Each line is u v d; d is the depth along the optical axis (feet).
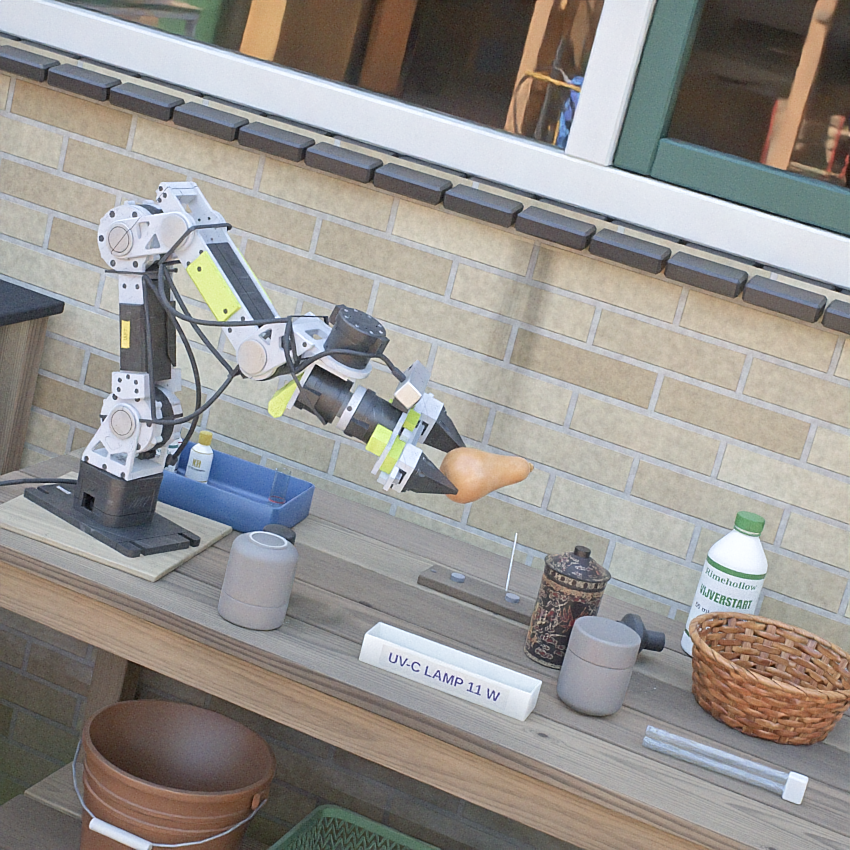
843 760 7.487
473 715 7.030
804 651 7.963
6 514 7.721
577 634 7.228
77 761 9.643
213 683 7.398
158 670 7.481
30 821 8.966
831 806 7.037
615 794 6.711
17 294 9.371
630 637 7.281
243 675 7.342
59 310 9.438
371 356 7.170
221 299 7.387
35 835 8.857
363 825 8.643
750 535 8.039
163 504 8.289
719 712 7.515
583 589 7.555
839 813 6.994
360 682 7.064
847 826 6.902
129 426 7.665
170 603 7.336
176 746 8.946
